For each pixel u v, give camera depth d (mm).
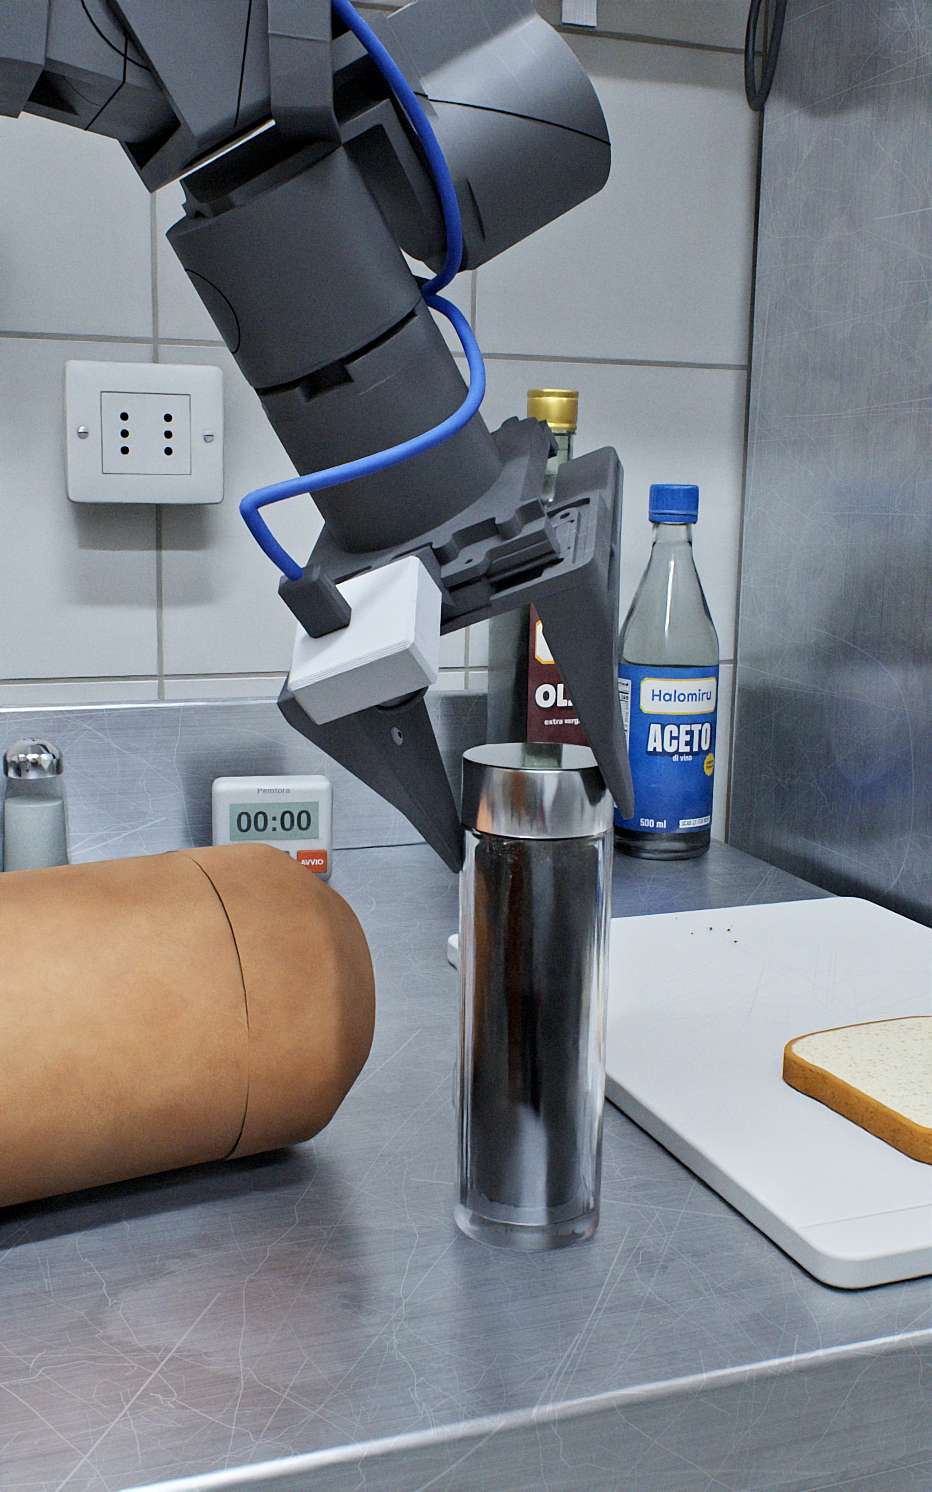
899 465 888
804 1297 473
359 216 424
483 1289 474
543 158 437
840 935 803
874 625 917
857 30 909
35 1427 402
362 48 416
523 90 431
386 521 454
